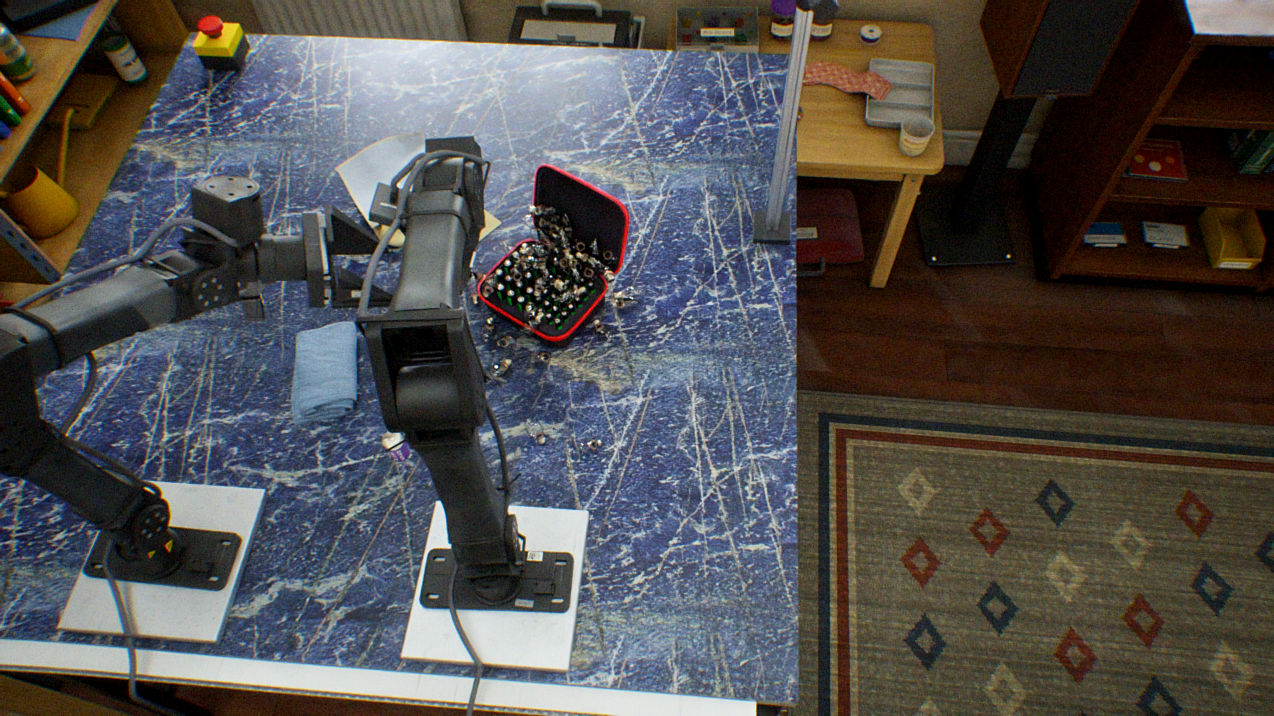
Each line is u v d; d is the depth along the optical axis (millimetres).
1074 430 2188
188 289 988
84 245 1467
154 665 1113
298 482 1235
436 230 885
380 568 1167
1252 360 2283
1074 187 2217
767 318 1357
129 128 2269
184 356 1348
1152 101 1835
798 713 1864
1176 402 2226
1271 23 1674
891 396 2256
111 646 1130
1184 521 2059
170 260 1001
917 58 2175
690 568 1156
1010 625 1947
